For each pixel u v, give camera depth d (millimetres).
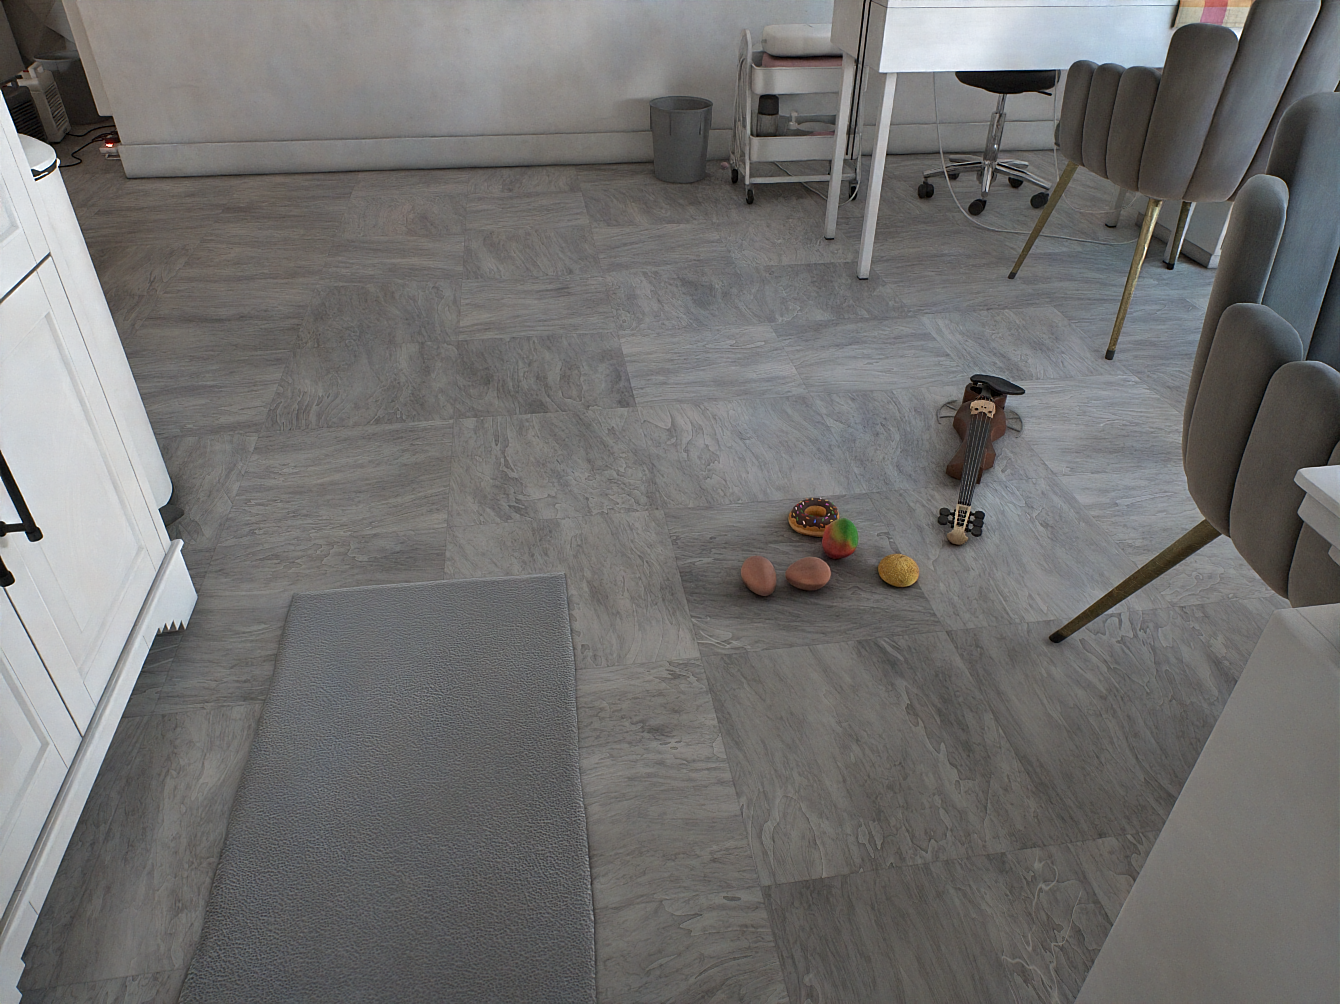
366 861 1211
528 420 2138
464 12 3440
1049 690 1480
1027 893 1193
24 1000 1067
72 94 4120
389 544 1759
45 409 1189
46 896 1171
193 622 1578
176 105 3463
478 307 2644
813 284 2815
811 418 2164
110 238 3045
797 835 1258
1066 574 1715
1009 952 1129
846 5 2664
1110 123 2322
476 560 1724
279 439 2056
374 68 3498
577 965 1104
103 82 3384
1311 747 632
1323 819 627
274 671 1482
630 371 2341
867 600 1649
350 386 2257
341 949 1116
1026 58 2511
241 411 2153
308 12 3361
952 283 2837
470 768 1334
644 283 2803
